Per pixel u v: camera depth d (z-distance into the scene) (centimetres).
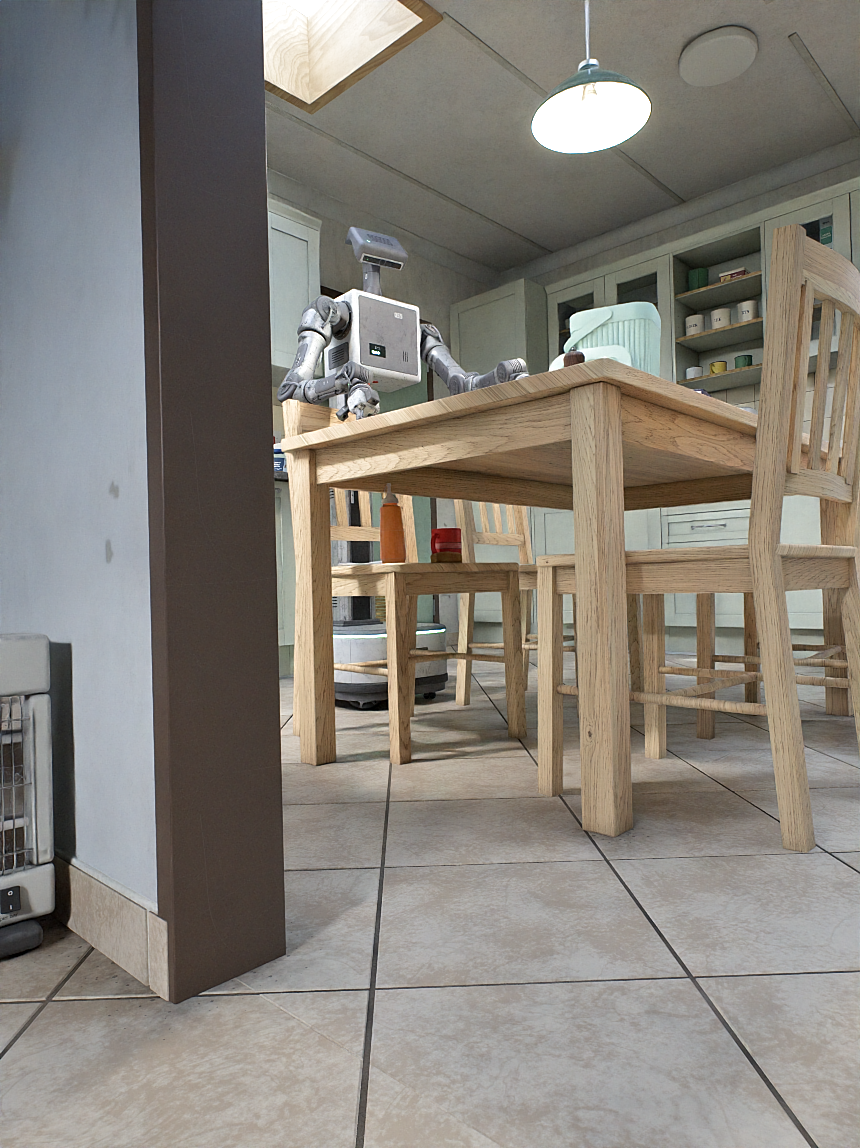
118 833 84.0
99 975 80.2
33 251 99.4
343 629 247.9
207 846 77.1
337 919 92.2
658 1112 57.5
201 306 78.0
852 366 137.8
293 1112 58.6
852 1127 55.5
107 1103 60.2
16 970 81.7
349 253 434.1
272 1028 69.8
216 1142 55.7
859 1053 63.9
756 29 296.4
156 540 75.5
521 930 88.0
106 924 84.3
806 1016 69.5
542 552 444.9
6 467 107.7
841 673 213.2
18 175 102.9
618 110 202.0
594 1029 68.3
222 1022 71.0
